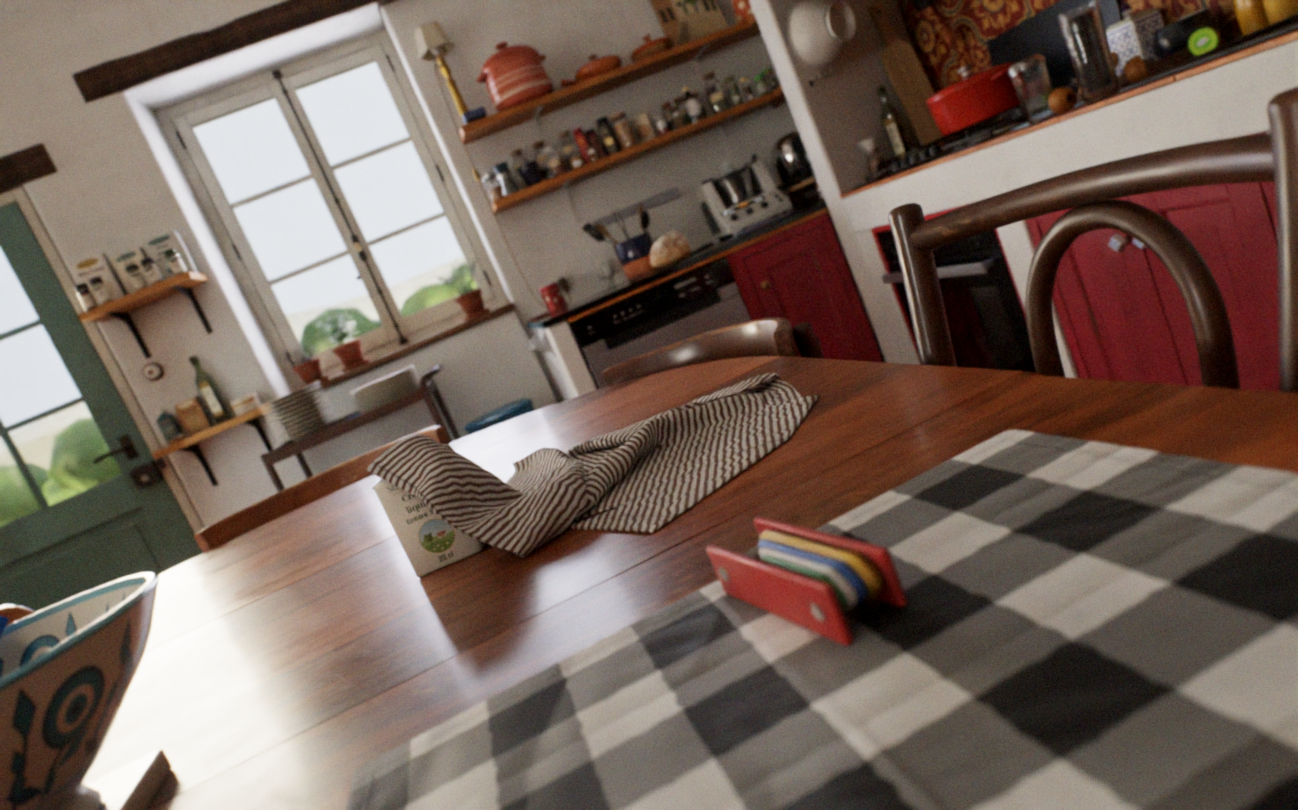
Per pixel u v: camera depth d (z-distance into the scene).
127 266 3.099
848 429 0.619
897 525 0.426
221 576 1.139
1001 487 0.419
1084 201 0.598
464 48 3.510
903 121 2.991
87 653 0.398
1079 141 1.704
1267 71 1.288
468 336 3.538
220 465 3.378
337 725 0.475
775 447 0.647
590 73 3.453
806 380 0.833
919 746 0.264
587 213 3.679
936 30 2.894
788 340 1.067
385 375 3.482
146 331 3.284
